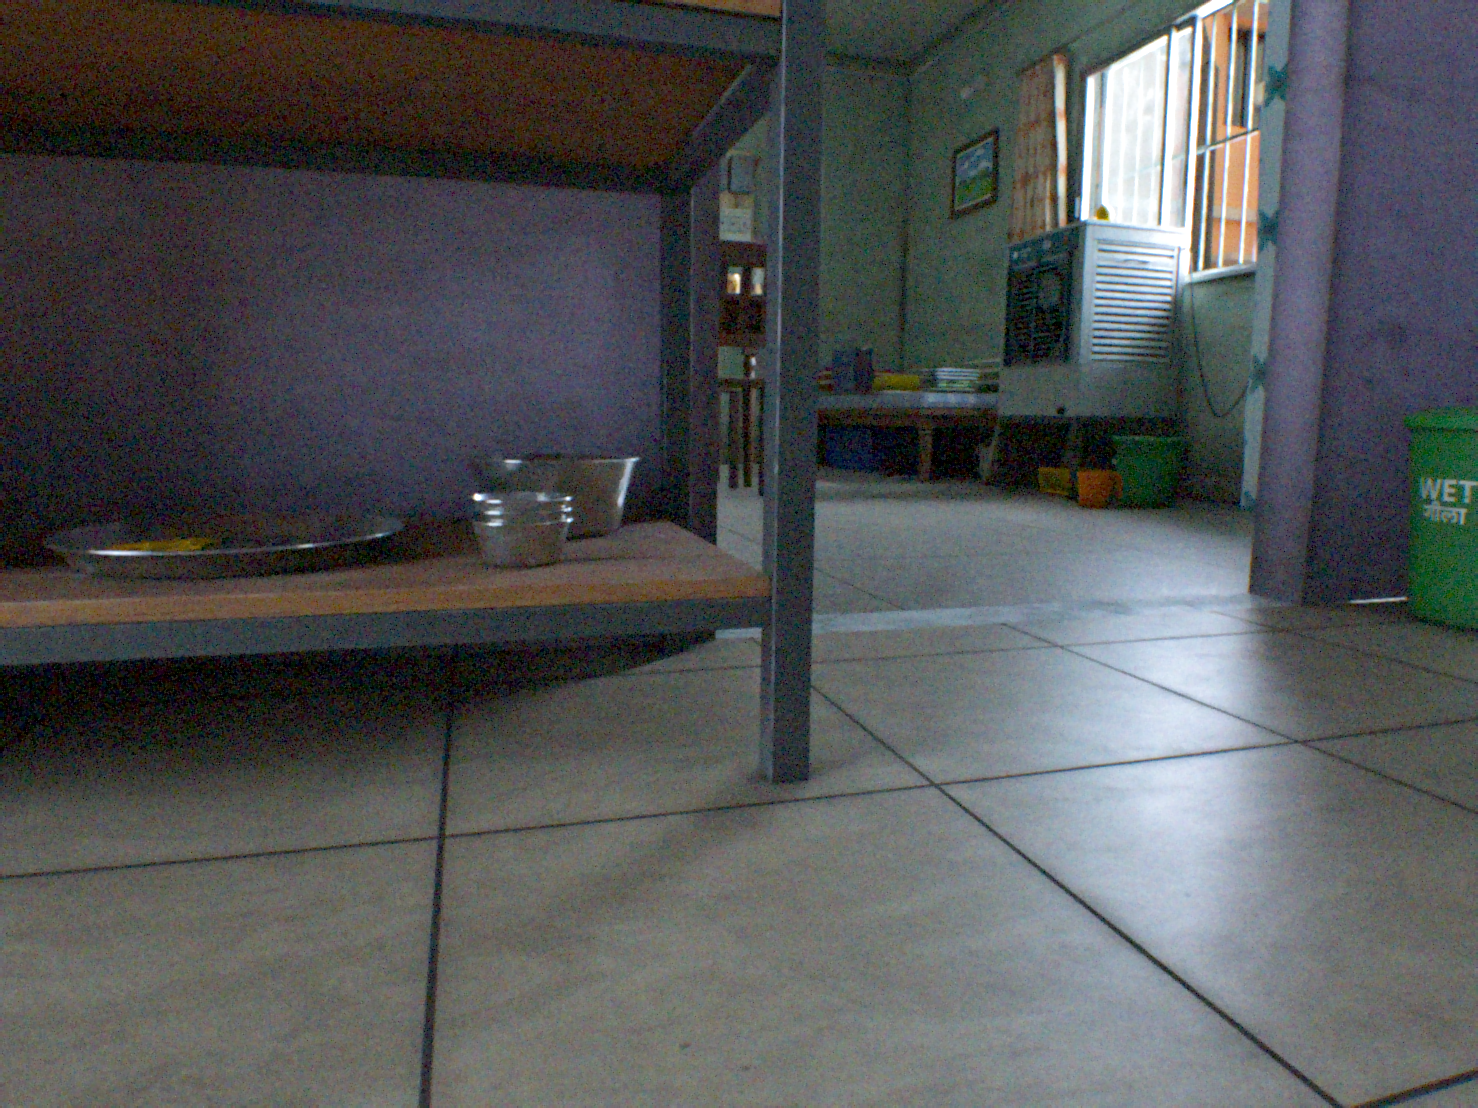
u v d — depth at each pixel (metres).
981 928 0.562
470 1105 0.409
